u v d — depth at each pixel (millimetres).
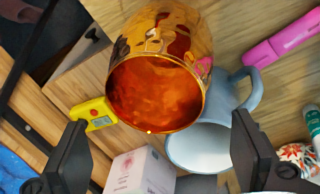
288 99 319
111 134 610
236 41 283
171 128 222
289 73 297
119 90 240
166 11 211
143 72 285
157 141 601
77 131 130
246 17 265
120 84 246
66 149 118
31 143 533
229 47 289
